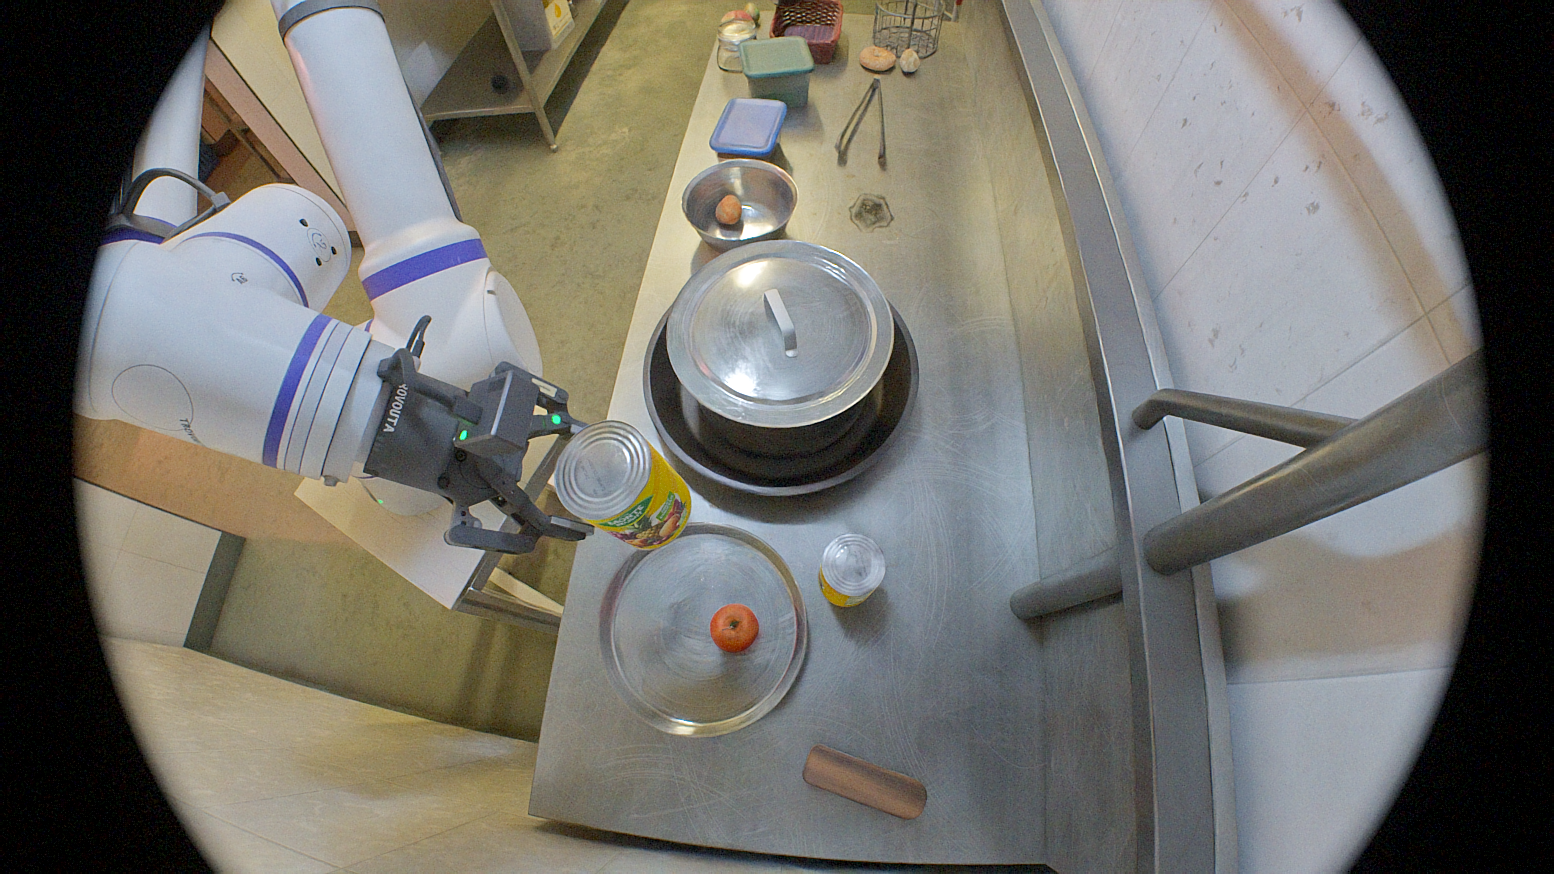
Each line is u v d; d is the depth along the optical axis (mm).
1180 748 350
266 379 243
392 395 300
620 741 642
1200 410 368
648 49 2583
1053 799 580
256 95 1363
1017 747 627
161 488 1611
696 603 712
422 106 2086
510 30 1729
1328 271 314
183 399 221
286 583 1471
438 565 749
